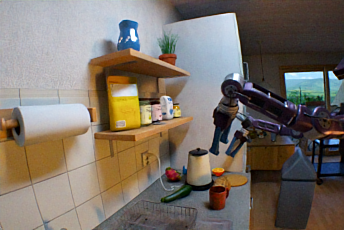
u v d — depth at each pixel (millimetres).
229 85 515
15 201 387
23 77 460
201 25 1284
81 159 659
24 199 417
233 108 558
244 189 956
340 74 677
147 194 1002
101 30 792
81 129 534
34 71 497
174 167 1436
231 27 1200
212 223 686
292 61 3539
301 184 1453
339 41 2367
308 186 1410
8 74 411
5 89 400
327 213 1512
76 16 648
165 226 697
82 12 676
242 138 1151
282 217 1547
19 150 430
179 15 1830
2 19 367
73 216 580
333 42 2478
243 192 923
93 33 746
